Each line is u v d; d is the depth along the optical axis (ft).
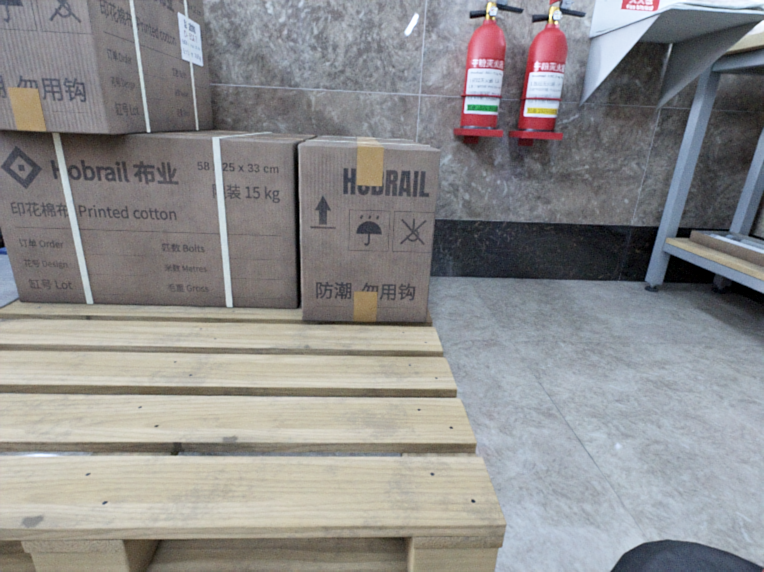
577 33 4.390
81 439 1.804
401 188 2.683
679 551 1.723
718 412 2.869
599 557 1.848
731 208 5.105
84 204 2.825
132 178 2.781
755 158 4.646
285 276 3.050
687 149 4.503
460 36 4.350
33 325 2.730
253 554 1.729
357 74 4.426
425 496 1.605
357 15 4.245
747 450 2.529
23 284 2.995
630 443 2.542
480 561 1.580
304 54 4.341
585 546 1.894
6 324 2.726
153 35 2.998
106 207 2.837
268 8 4.190
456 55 4.408
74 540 1.445
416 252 2.831
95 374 2.253
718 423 2.758
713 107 4.701
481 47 4.045
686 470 2.355
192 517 1.478
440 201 4.915
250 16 4.206
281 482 1.637
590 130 4.724
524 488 2.186
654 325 4.148
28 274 2.971
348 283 2.879
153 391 2.198
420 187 2.687
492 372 3.216
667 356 3.572
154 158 2.744
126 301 3.067
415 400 2.164
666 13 3.391
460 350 3.512
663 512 2.085
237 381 2.250
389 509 1.544
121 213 2.854
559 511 2.063
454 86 4.507
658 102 4.633
